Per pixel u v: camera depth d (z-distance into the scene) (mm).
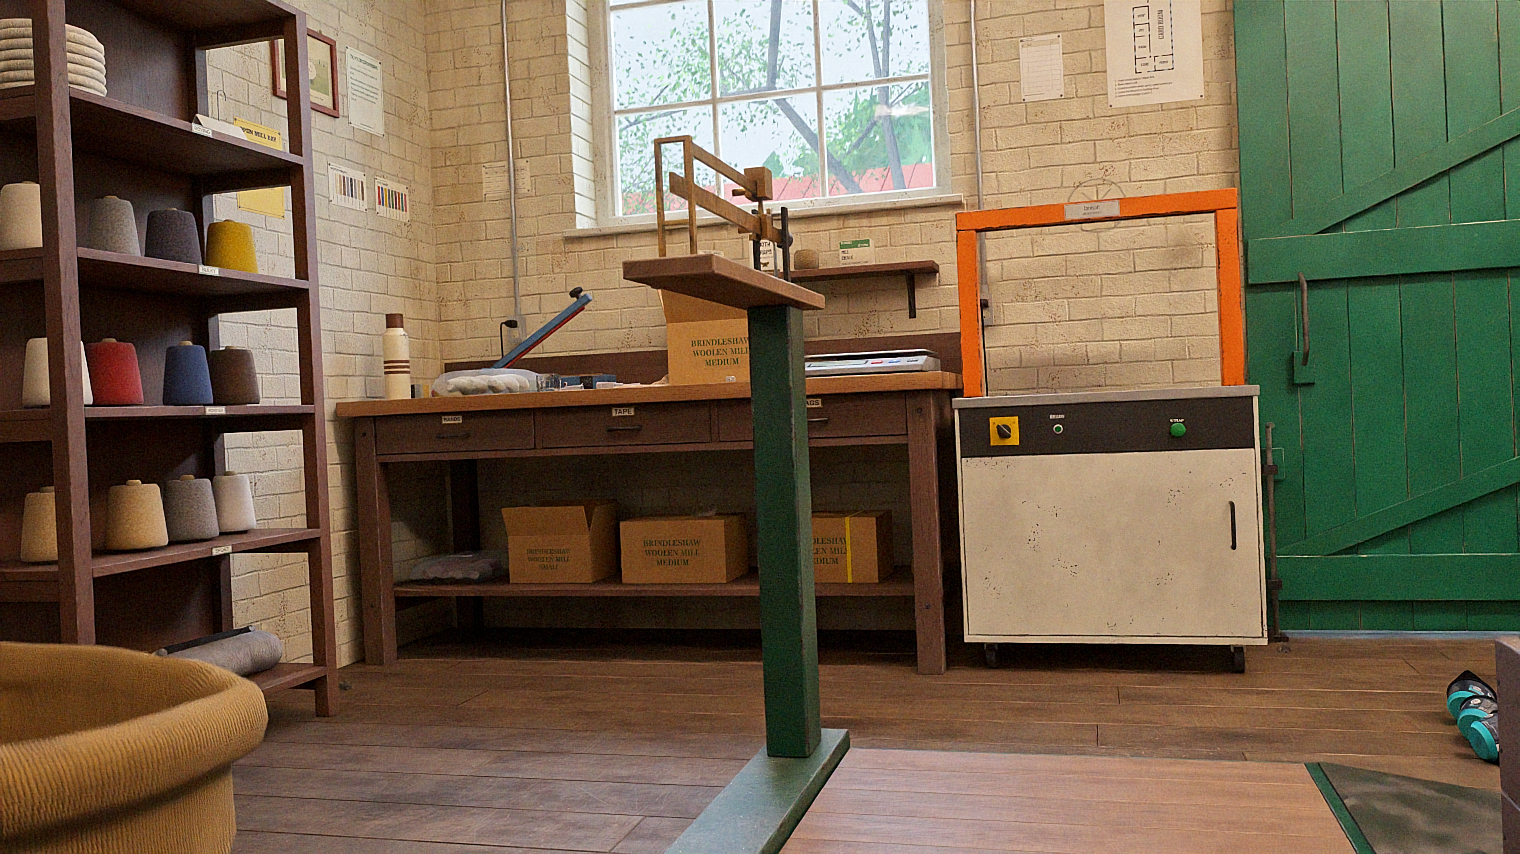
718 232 4283
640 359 4349
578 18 4531
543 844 2196
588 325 4425
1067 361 3966
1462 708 2562
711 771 2598
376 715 3240
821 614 4208
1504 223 3525
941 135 4262
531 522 3977
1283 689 3090
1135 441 3292
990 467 3399
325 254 3926
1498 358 3558
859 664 3613
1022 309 4002
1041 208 3595
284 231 3728
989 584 3406
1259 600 3214
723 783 2511
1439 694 2968
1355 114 3650
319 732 3084
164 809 840
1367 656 3418
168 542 3021
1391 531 3645
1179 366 3871
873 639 3989
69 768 751
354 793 2554
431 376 4530
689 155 1832
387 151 4304
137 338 3116
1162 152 3873
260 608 3550
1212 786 2185
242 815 2440
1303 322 3626
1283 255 3689
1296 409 3710
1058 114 3958
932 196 4049
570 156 4432
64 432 2454
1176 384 3875
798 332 2412
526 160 4478
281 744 2982
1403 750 2530
